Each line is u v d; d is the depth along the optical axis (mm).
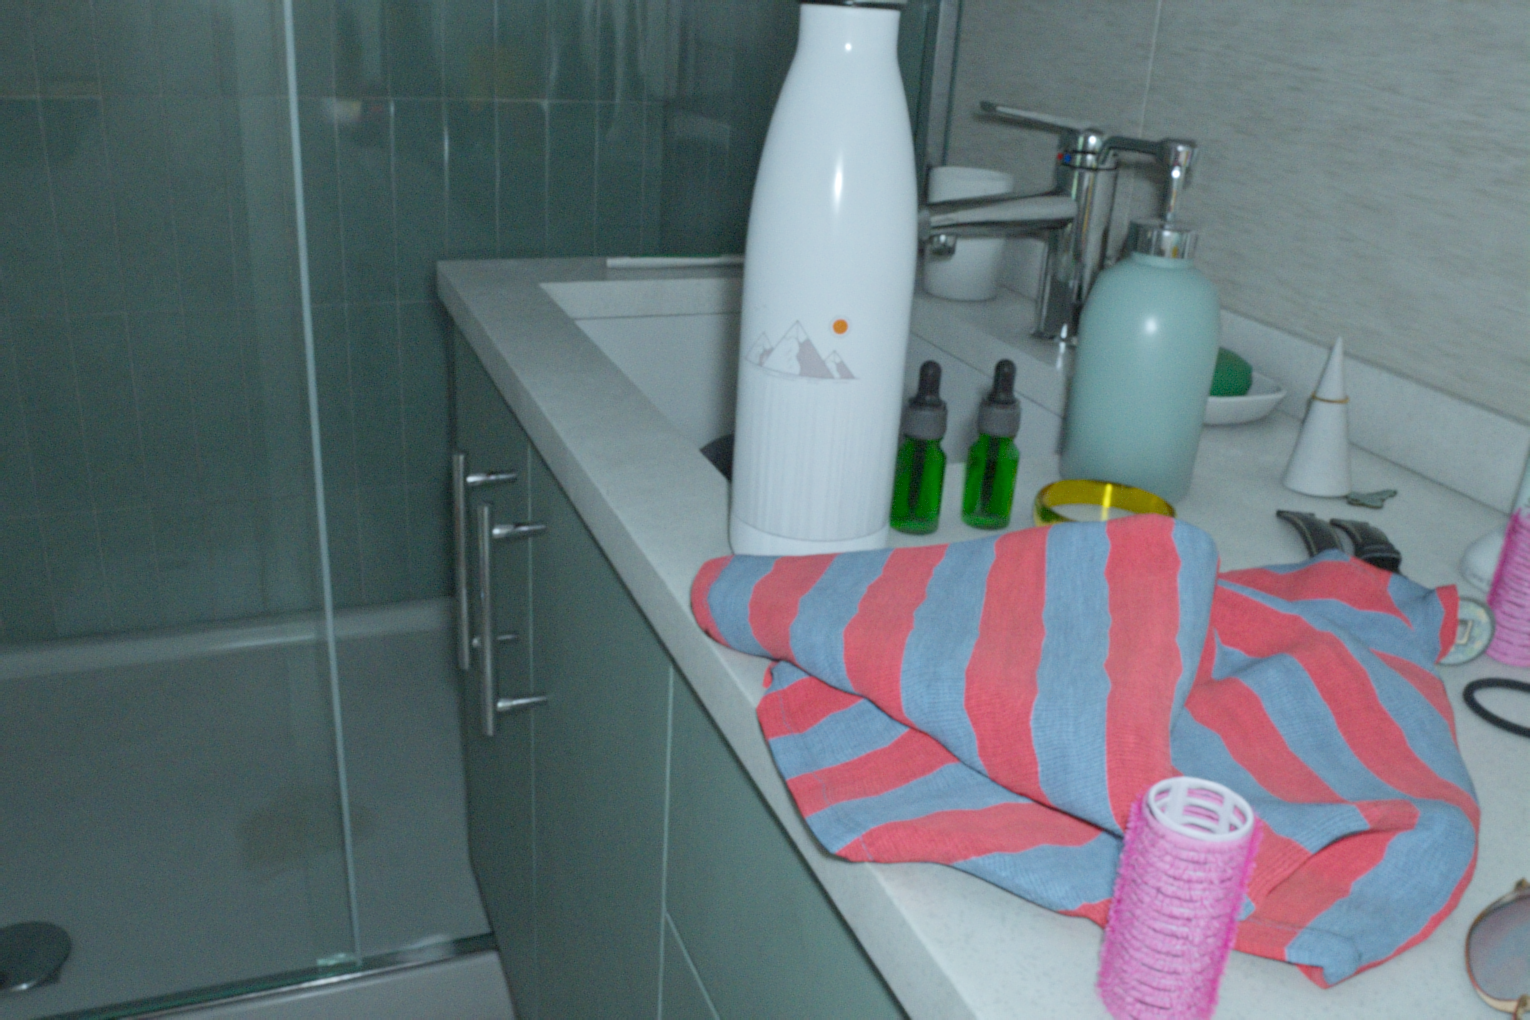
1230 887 316
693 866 603
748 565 517
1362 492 720
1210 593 436
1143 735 374
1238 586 503
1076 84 1047
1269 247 867
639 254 1127
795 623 462
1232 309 900
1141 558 437
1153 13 951
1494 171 702
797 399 522
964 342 1025
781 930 501
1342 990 350
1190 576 429
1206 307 644
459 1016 1421
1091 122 917
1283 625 483
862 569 498
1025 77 1112
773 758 457
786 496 539
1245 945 356
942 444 1057
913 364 1101
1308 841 365
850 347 514
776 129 503
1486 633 525
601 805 767
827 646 447
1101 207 933
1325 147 813
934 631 438
